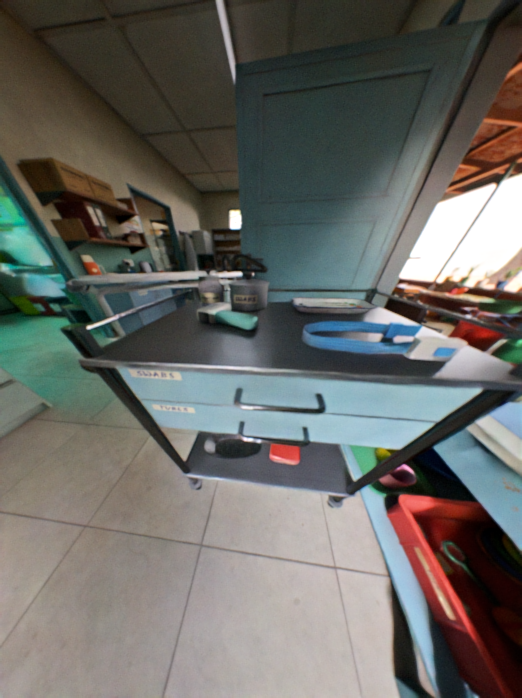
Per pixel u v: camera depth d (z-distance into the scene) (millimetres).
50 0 1106
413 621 355
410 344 211
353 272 1323
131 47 1343
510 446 214
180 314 410
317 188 1061
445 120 866
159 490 687
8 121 1176
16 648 407
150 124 2105
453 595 317
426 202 1060
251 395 261
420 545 389
